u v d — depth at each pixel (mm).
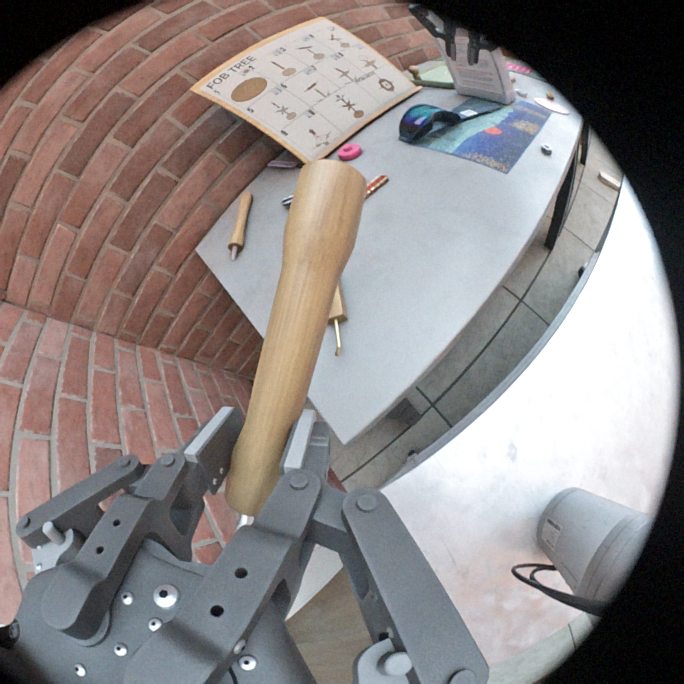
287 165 394
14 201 208
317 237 71
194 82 226
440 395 787
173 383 688
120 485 67
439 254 200
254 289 363
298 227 72
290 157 414
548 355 174
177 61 159
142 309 620
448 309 189
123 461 73
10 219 228
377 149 270
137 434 465
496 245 158
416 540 236
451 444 244
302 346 82
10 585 89
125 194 375
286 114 278
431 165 208
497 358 661
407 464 524
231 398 872
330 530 54
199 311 733
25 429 261
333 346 261
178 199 452
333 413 245
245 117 275
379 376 223
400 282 224
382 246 244
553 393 165
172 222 489
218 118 328
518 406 196
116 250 464
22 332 355
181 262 584
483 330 709
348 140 315
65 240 363
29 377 324
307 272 76
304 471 66
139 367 627
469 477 219
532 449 173
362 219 267
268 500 58
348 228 71
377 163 266
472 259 176
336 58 181
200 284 668
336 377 251
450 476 235
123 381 539
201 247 534
